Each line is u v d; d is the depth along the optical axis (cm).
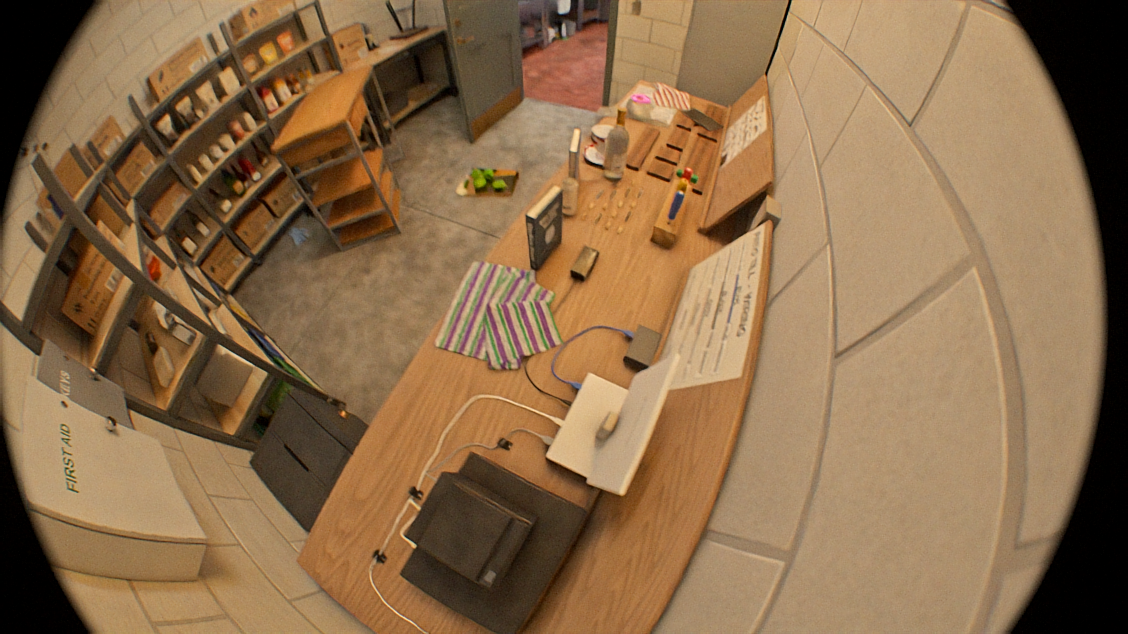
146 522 20.0
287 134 132.9
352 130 142.8
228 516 57.7
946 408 11.4
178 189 121.2
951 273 13.5
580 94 317.9
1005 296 7.0
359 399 163.9
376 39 234.2
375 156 193.2
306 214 235.3
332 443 100.9
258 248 207.6
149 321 81.1
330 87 162.4
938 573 5.5
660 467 55.1
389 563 59.1
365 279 201.8
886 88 23.0
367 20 209.3
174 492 34.0
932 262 16.1
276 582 49.9
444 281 199.1
